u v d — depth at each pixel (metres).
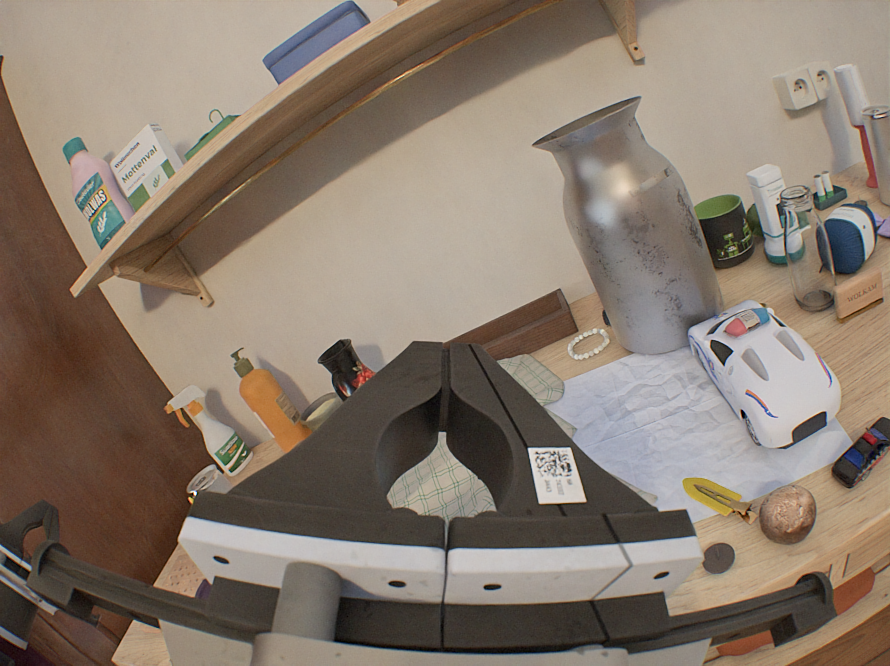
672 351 0.552
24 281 0.732
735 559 0.282
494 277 0.849
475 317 0.887
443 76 0.705
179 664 0.057
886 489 0.227
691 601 0.276
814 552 0.239
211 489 0.569
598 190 0.491
